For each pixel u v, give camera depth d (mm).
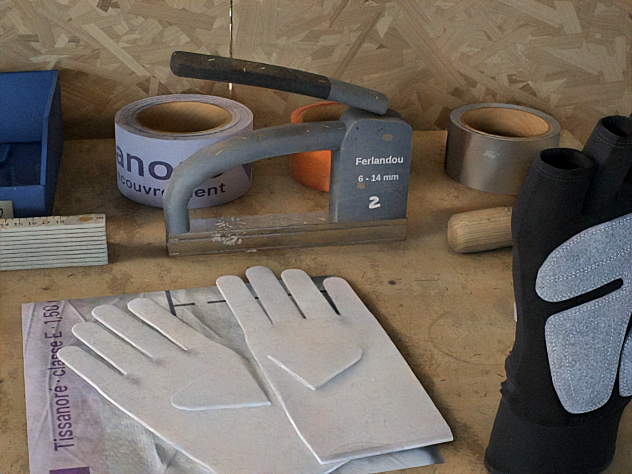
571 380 510
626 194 478
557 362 506
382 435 572
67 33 949
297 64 999
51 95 858
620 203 479
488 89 1042
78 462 547
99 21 949
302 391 608
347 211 776
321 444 563
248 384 612
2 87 919
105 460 550
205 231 760
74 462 546
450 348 665
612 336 509
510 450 536
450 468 555
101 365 628
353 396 605
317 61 1001
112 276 735
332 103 936
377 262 769
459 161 902
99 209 834
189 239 760
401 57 1012
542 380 512
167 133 829
